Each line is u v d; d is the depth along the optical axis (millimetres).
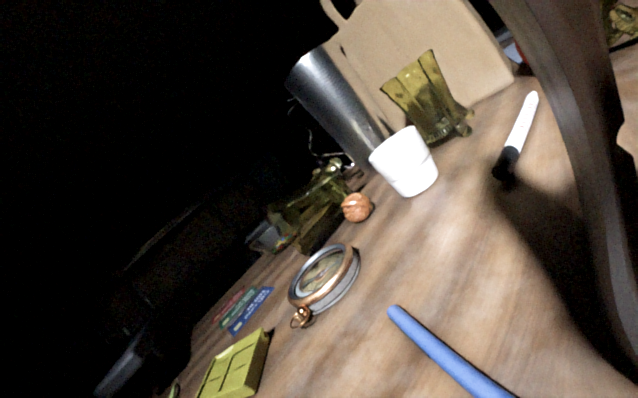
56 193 1971
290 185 5129
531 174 154
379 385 111
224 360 219
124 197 3982
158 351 346
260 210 1064
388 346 131
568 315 69
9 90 1054
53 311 2792
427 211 224
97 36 1173
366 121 412
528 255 110
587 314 62
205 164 4896
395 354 122
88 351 2320
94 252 3503
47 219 2076
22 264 2266
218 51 2787
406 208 259
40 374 2622
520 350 76
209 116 4363
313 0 3191
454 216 187
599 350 53
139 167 3697
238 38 2852
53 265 2884
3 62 976
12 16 899
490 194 174
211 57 2790
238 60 3375
